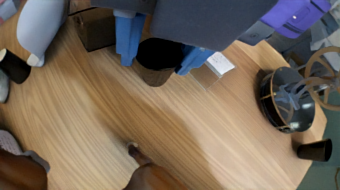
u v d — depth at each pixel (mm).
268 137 174
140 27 83
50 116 138
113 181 126
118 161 136
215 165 150
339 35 498
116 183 125
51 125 134
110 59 179
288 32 414
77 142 134
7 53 98
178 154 149
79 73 165
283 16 50
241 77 204
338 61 622
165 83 179
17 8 186
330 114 571
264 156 162
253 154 162
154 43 135
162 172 58
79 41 183
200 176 143
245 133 171
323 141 127
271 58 237
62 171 117
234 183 144
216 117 173
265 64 226
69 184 112
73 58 171
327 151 127
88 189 116
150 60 159
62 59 167
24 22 67
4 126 112
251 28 64
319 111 216
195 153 153
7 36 161
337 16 602
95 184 120
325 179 346
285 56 1382
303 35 1913
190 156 150
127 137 148
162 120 161
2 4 137
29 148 115
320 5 235
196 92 181
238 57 219
